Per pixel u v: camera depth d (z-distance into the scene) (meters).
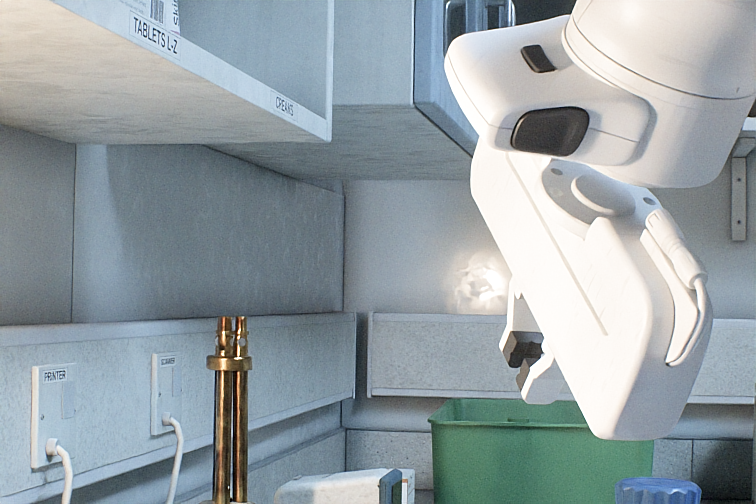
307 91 1.205
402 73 1.270
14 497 1.055
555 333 0.648
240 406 1.090
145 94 0.930
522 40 0.608
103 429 1.234
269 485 1.909
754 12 0.553
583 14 0.591
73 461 1.167
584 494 1.794
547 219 0.670
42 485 1.107
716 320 2.284
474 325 2.353
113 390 1.258
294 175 2.034
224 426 1.078
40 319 1.187
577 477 1.795
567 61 0.594
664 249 0.591
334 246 2.359
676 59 0.566
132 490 1.412
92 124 1.102
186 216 1.578
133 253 1.411
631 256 0.599
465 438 1.812
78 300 1.270
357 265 2.429
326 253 2.299
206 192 1.651
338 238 2.390
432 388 2.363
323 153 1.709
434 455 1.827
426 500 2.268
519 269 0.687
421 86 1.269
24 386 1.070
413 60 1.271
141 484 1.439
